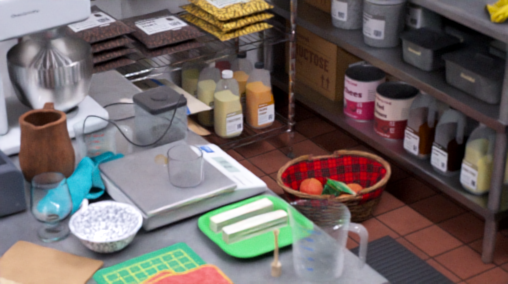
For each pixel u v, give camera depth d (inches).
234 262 84.77
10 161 91.76
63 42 107.80
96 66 148.07
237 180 93.13
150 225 88.53
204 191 90.17
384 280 81.88
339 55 164.78
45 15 99.07
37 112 95.40
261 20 160.79
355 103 161.63
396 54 152.03
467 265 142.80
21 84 101.84
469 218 153.01
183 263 84.69
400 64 148.93
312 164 156.74
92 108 107.23
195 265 84.39
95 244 84.77
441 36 146.93
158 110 99.15
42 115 95.71
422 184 161.93
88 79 103.56
